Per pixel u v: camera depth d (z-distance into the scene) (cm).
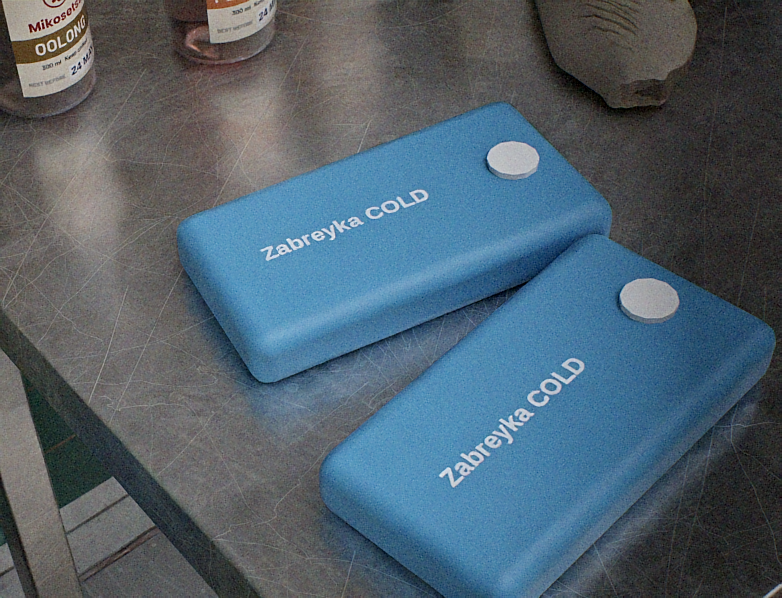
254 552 54.8
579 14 70.0
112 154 71.3
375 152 64.3
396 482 52.4
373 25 75.2
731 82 68.5
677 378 53.7
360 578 53.4
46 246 67.5
